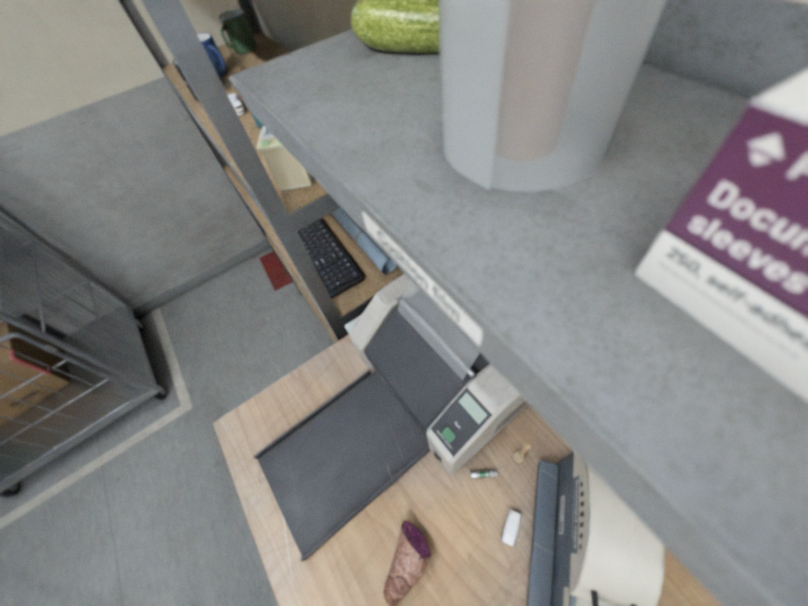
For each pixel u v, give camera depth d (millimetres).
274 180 735
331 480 743
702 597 589
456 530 676
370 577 648
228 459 794
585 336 188
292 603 638
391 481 715
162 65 1158
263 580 1393
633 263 211
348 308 996
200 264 2247
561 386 174
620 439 158
